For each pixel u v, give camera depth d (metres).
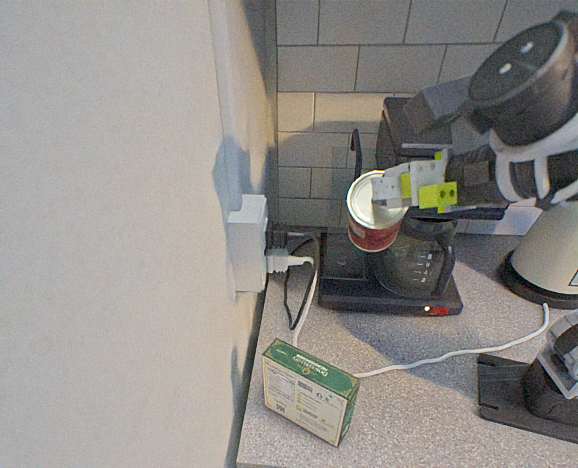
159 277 0.277
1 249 0.133
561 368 0.515
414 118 0.339
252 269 0.533
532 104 0.254
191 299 0.356
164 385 0.299
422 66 0.700
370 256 0.812
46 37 0.149
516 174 0.333
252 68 0.594
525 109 0.257
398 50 0.687
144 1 0.228
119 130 0.208
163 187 0.273
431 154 0.523
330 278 0.733
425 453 0.545
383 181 0.366
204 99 0.357
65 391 0.174
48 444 0.165
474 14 0.642
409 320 0.732
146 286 0.255
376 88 0.734
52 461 0.168
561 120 0.262
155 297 0.272
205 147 0.370
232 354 0.574
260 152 0.732
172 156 0.287
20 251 0.142
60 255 0.165
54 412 0.167
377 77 0.720
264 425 0.584
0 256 0.133
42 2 0.147
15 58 0.135
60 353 0.169
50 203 0.157
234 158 0.451
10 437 0.143
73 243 0.174
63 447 0.175
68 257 0.171
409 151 0.523
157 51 0.249
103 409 0.209
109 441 0.217
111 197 0.204
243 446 0.561
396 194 0.376
